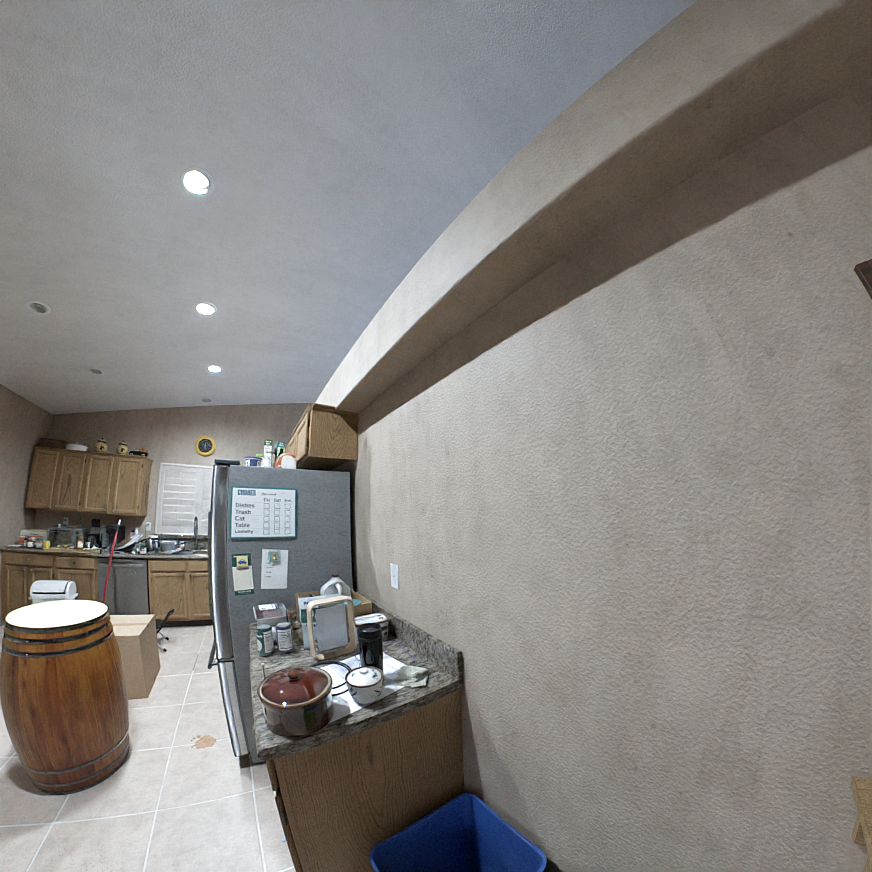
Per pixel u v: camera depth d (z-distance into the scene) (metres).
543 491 0.649
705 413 0.378
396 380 1.344
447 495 0.952
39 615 0.630
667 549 0.407
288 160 0.970
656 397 0.452
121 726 0.703
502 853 0.429
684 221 0.381
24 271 0.730
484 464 0.823
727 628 0.297
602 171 0.389
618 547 0.484
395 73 0.686
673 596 0.382
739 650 0.272
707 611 0.330
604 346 0.544
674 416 0.423
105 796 0.429
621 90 0.310
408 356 1.130
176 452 3.198
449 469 0.957
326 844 0.390
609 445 0.526
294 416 4.388
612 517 0.504
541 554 0.630
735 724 0.235
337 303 2.263
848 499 0.192
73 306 1.147
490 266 0.674
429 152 1.099
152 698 1.178
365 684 0.639
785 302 0.261
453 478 0.934
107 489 2.350
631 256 0.483
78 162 0.503
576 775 0.415
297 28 0.441
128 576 2.135
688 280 0.392
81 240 0.818
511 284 0.741
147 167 0.702
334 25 0.463
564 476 0.607
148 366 2.189
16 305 0.853
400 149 1.058
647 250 0.453
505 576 0.709
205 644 2.138
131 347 1.827
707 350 0.374
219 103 0.603
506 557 0.716
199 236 1.193
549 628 0.576
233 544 1.217
